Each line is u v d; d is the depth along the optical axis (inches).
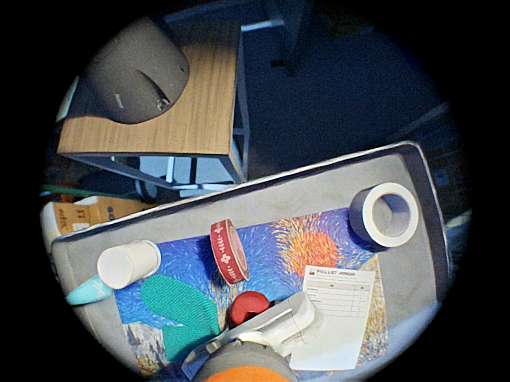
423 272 13.53
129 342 13.07
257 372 4.76
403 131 30.86
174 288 13.39
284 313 9.40
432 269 13.47
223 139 15.42
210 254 13.76
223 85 15.90
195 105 15.74
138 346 13.04
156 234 14.01
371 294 13.33
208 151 15.33
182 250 13.80
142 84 12.95
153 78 13.01
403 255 13.69
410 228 12.01
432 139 42.61
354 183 14.27
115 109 13.86
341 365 12.76
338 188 14.25
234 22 16.64
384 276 13.56
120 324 13.30
